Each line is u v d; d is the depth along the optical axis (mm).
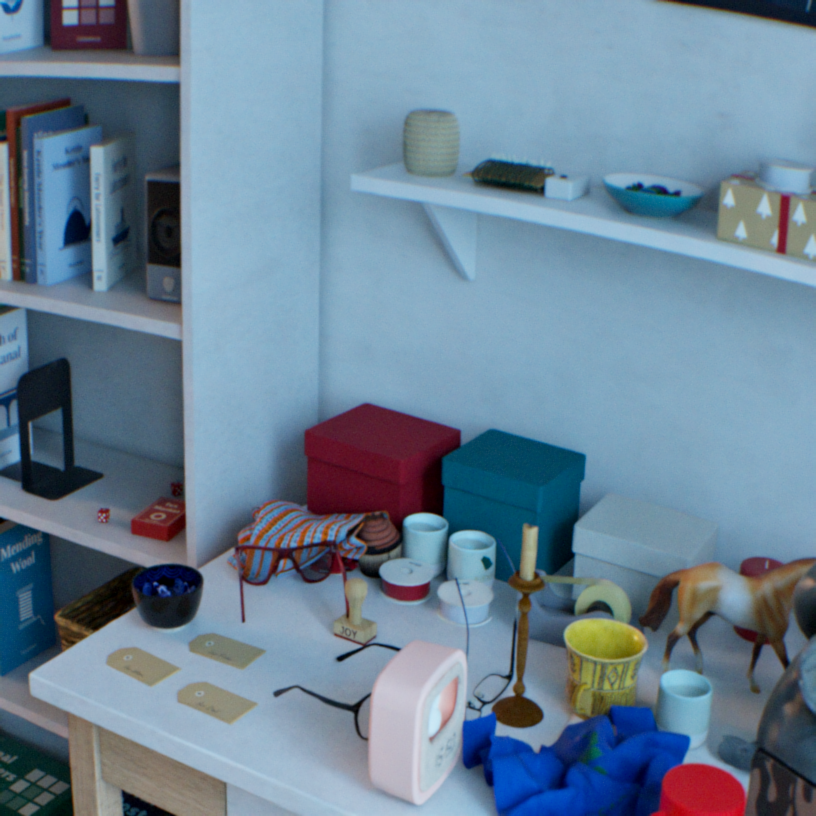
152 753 1626
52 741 2775
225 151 1807
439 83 1859
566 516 1877
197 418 1911
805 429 1742
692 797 1276
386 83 1904
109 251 2011
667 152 1713
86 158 2043
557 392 1932
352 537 1830
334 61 1937
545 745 1540
